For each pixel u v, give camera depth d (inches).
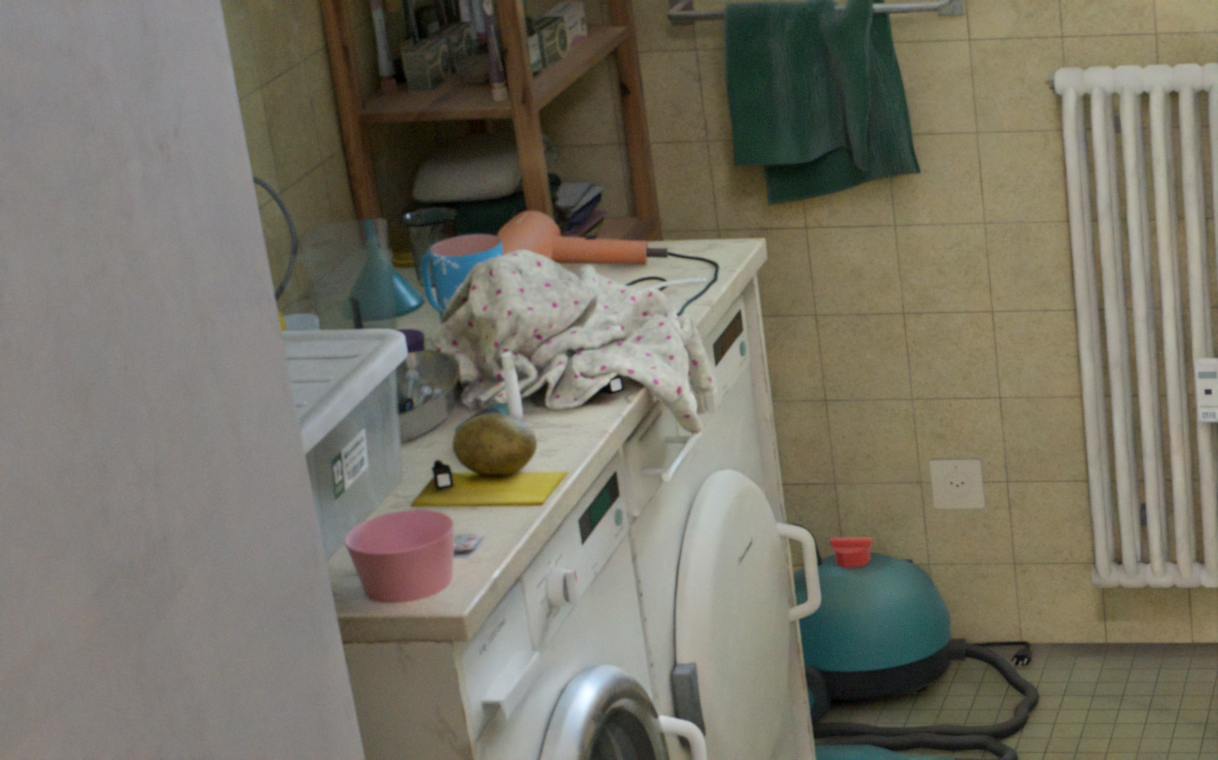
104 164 59.46
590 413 132.53
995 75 173.29
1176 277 175.40
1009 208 176.83
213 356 64.89
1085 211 174.26
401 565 112.49
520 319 133.94
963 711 180.82
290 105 151.31
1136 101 170.84
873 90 171.97
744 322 157.51
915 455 184.73
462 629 112.32
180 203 63.20
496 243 143.89
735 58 170.63
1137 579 182.29
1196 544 185.10
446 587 114.59
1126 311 177.13
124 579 60.17
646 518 140.24
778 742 164.91
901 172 173.39
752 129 172.52
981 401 182.58
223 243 65.51
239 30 145.05
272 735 67.88
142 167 61.29
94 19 59.02
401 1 166.54
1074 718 178.99
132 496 60.62
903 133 172.04
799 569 189.25
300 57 152.53
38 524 56.36
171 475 62.57
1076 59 172.28
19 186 55.73
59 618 57.19
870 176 174.79
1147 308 173.69
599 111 177.20
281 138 150.21
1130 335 179.48
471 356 136.56
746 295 157.91
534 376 134.08
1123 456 177.65
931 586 180.73
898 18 172.47
